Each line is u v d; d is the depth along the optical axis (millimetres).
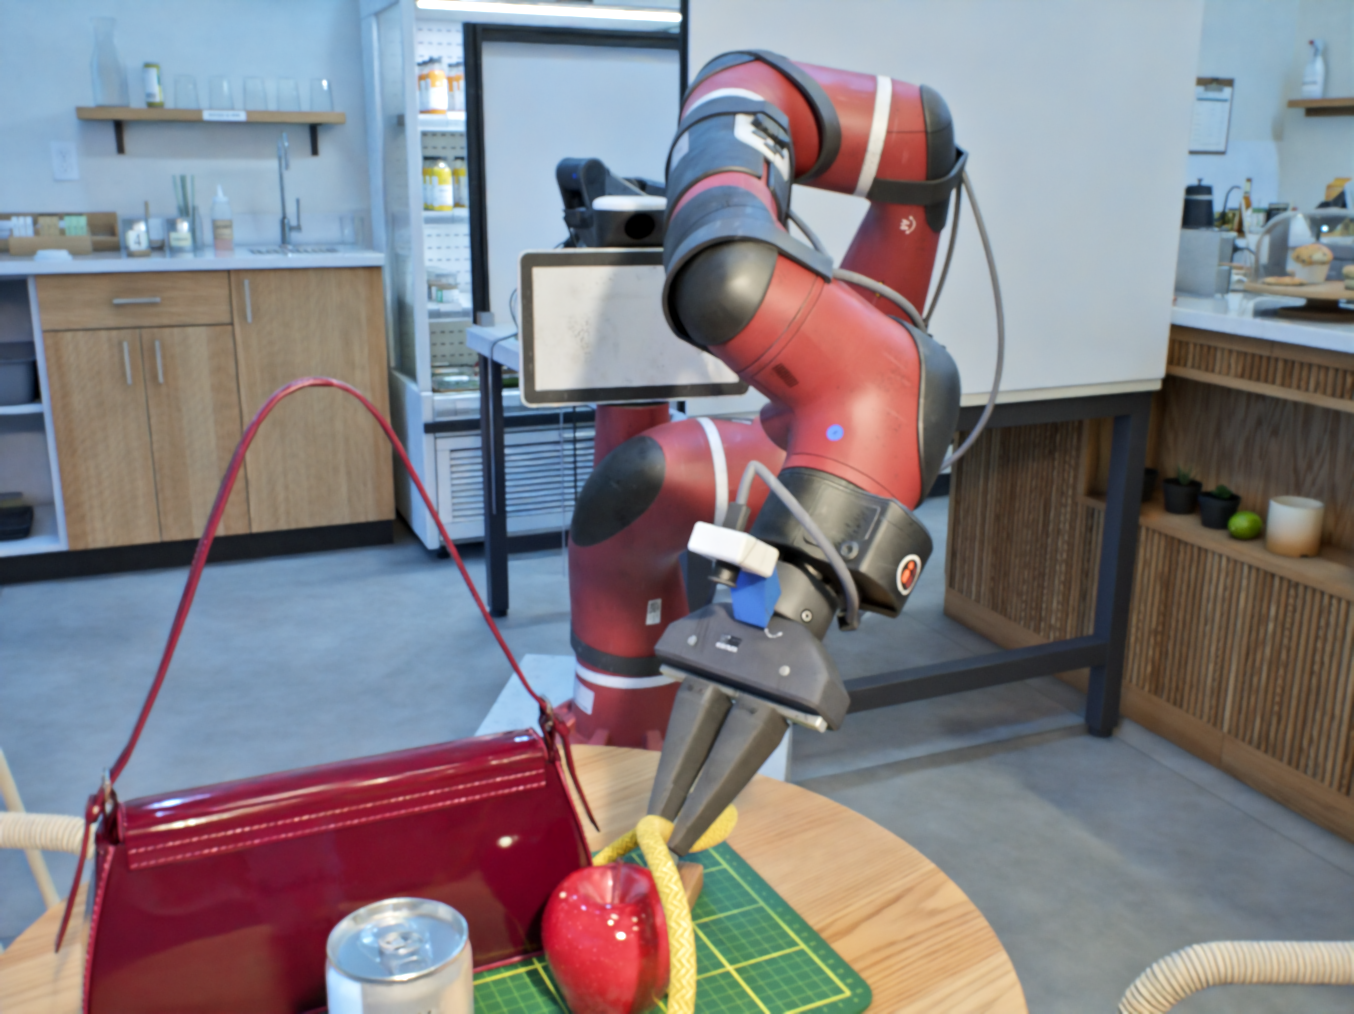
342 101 4165
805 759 2661
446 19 4045
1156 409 2957
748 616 742
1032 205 2331
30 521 3791
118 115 3772
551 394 1353
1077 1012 1877
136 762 2623
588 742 1453
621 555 1348
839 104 1075
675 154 928
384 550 4047
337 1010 500
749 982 733
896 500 739
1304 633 2400
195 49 3962
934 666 2566
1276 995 1919
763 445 1327
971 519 3358
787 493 715
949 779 2581
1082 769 2628
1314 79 5464
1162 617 2743
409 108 3574
